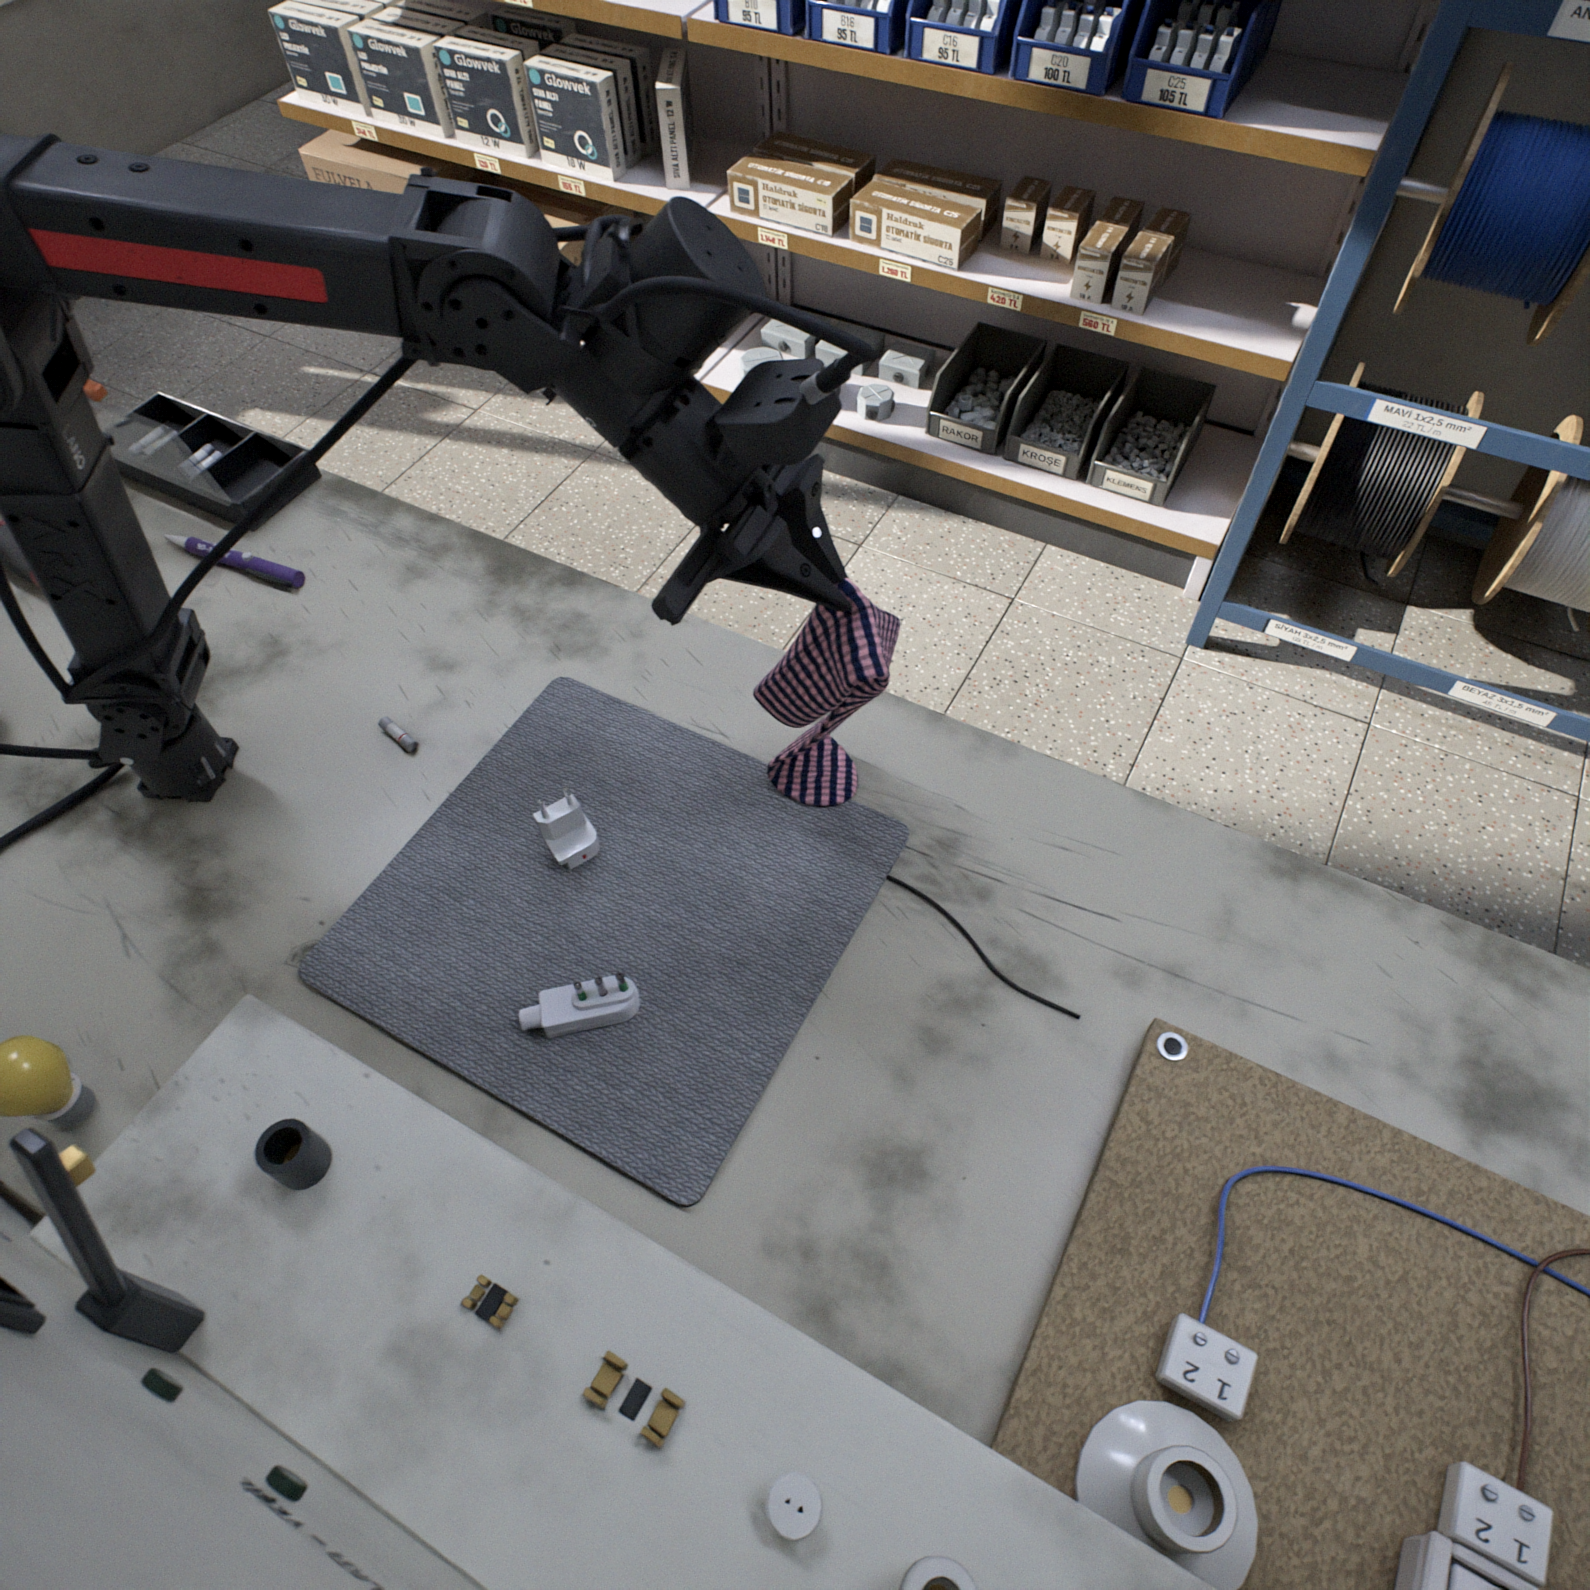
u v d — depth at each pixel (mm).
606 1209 622
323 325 508
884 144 2099
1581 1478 520
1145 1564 407
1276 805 1791
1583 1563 501
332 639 897
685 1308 463
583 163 2152
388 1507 424
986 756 808
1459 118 1661
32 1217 658
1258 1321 563
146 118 3246
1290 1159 611
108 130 3167
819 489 599
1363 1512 514
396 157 2409
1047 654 2002
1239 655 1988
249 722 846
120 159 481
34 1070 605
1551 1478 520
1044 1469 527
